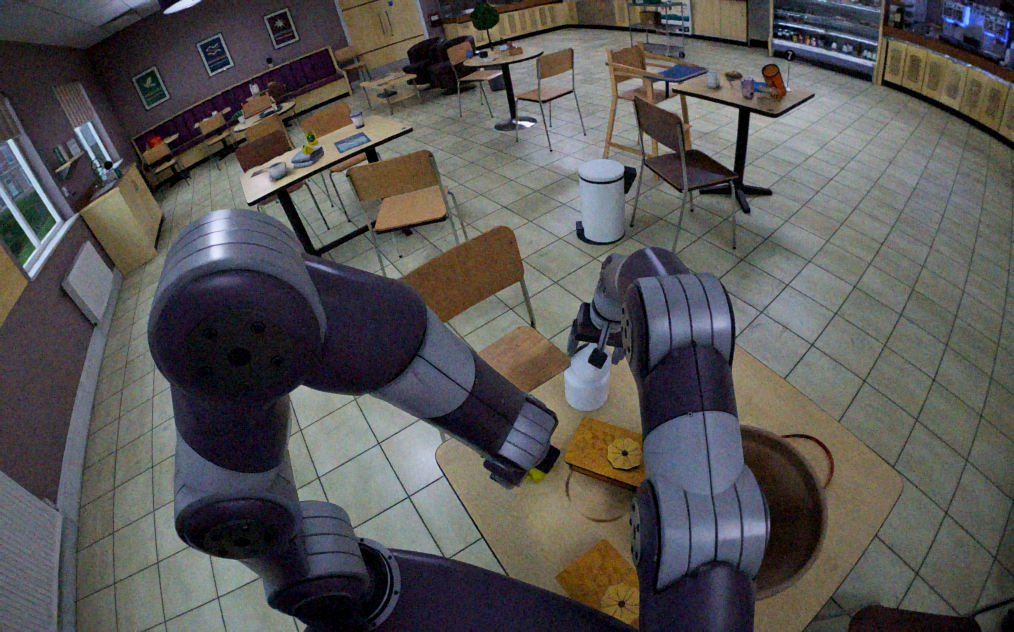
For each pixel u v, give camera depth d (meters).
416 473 1.659
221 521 0.247
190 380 0.189
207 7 6.052
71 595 1.420
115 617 1.345
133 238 3.998
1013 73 1.639
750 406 0.739
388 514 1.550
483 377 0.307
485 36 8.272
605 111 4.065
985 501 0.754
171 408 2.293
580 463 0.729
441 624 0.412
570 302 2.152
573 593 0.568
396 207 2.392
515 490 0.763
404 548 1.434
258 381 0.203
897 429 1.129
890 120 2.892
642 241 2.369
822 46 4.230
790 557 0.462
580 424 0.788
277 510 0.267
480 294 1.338
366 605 0.445
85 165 4.123
